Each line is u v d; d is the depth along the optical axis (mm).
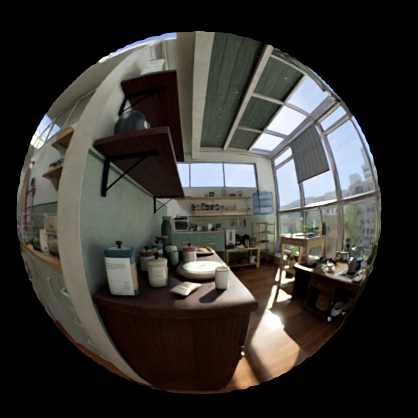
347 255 966
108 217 438
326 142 1615
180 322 285
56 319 428
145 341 274
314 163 2038
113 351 243
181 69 1157
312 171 2140
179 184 790
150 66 355
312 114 1528
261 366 465
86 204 314
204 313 280
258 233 3466
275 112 2031
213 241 3064
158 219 1235
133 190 676
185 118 2307
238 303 294
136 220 716
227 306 286
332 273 882
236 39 501
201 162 3836
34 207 858
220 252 3461
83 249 287
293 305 1275
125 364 236
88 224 322
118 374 210
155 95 464
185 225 3550
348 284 529
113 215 475
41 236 474
